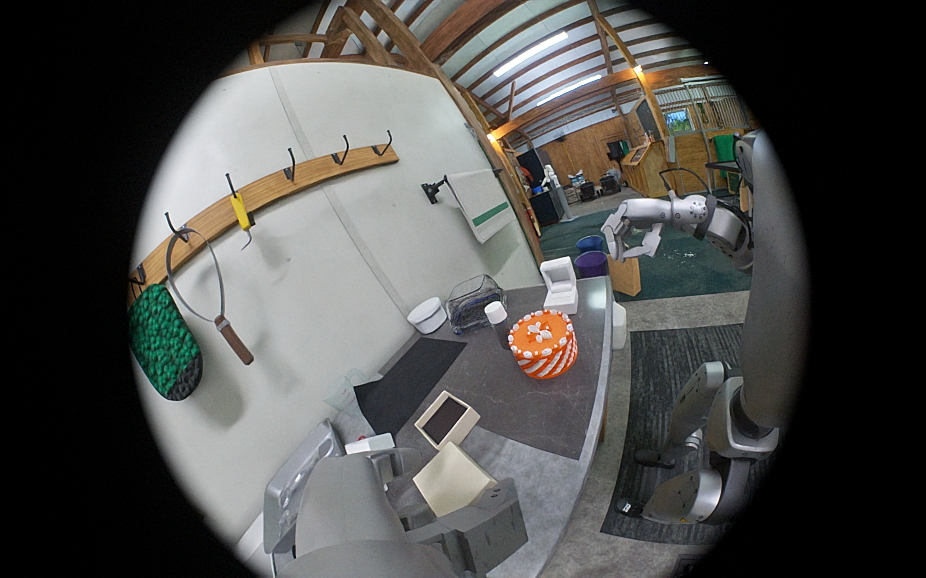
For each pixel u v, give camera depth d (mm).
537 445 184
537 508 124
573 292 347
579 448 156
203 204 167
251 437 239
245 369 271
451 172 844
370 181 548
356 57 1203
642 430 606
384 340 572
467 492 149
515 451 192
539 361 247
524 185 4419
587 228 3145
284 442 303
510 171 4139
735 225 96
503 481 94
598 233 2718
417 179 695
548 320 289
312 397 391
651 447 517
